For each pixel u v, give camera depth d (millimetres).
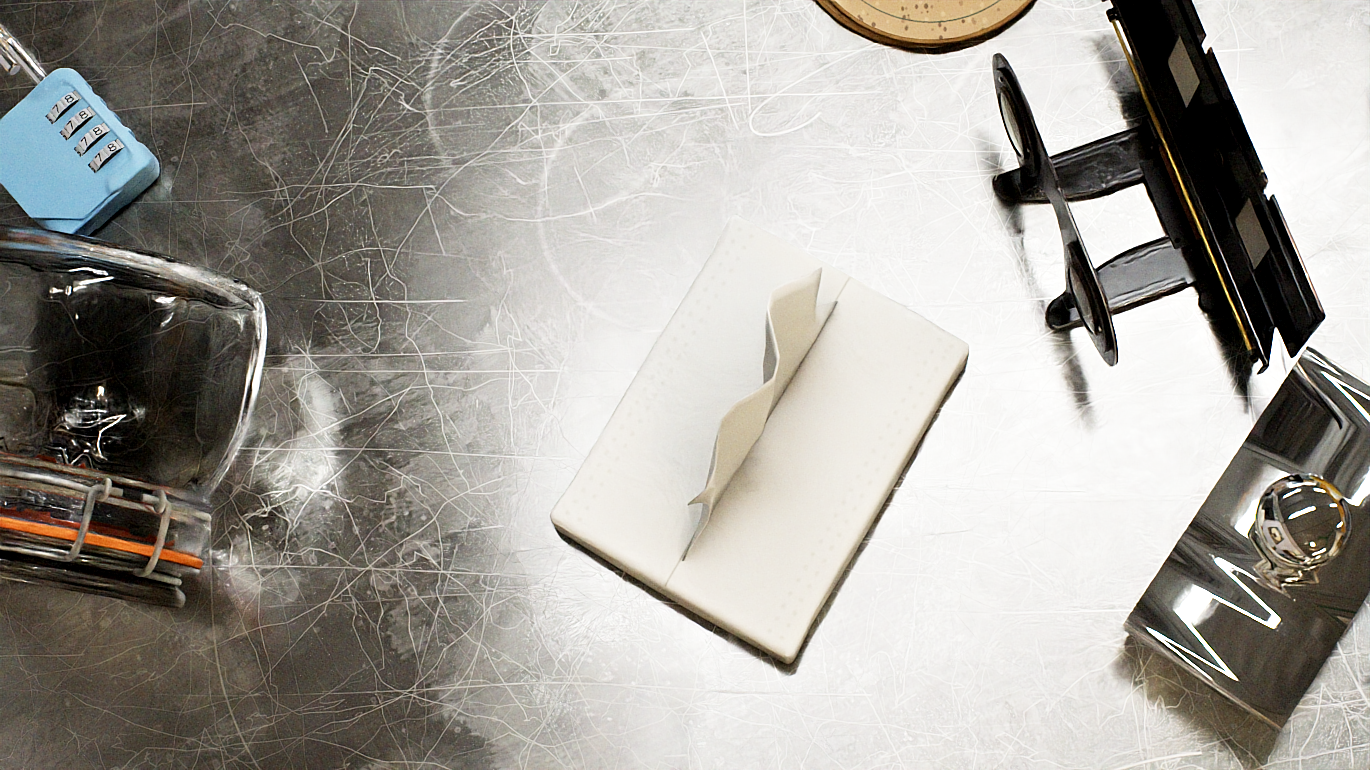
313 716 878
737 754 866
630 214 917
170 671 885
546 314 910
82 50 946
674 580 864
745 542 866
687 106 926
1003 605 874
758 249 892
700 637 877
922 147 917
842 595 878
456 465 898
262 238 923
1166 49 885
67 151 920
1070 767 858
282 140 932
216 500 899
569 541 888
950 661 870
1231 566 842
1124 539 877
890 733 865
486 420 901
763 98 925
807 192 915
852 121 921
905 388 876
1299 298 833
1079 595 873
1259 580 840
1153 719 861
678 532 868
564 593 884
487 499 894
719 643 876
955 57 925
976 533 880
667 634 878
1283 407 855
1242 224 868
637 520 870
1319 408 854
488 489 895
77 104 924
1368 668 861
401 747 873
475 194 923
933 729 864
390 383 907
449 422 902
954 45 926
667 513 870
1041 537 879
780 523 867
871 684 869
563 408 900
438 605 885
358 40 941
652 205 918
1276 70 917
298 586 890
